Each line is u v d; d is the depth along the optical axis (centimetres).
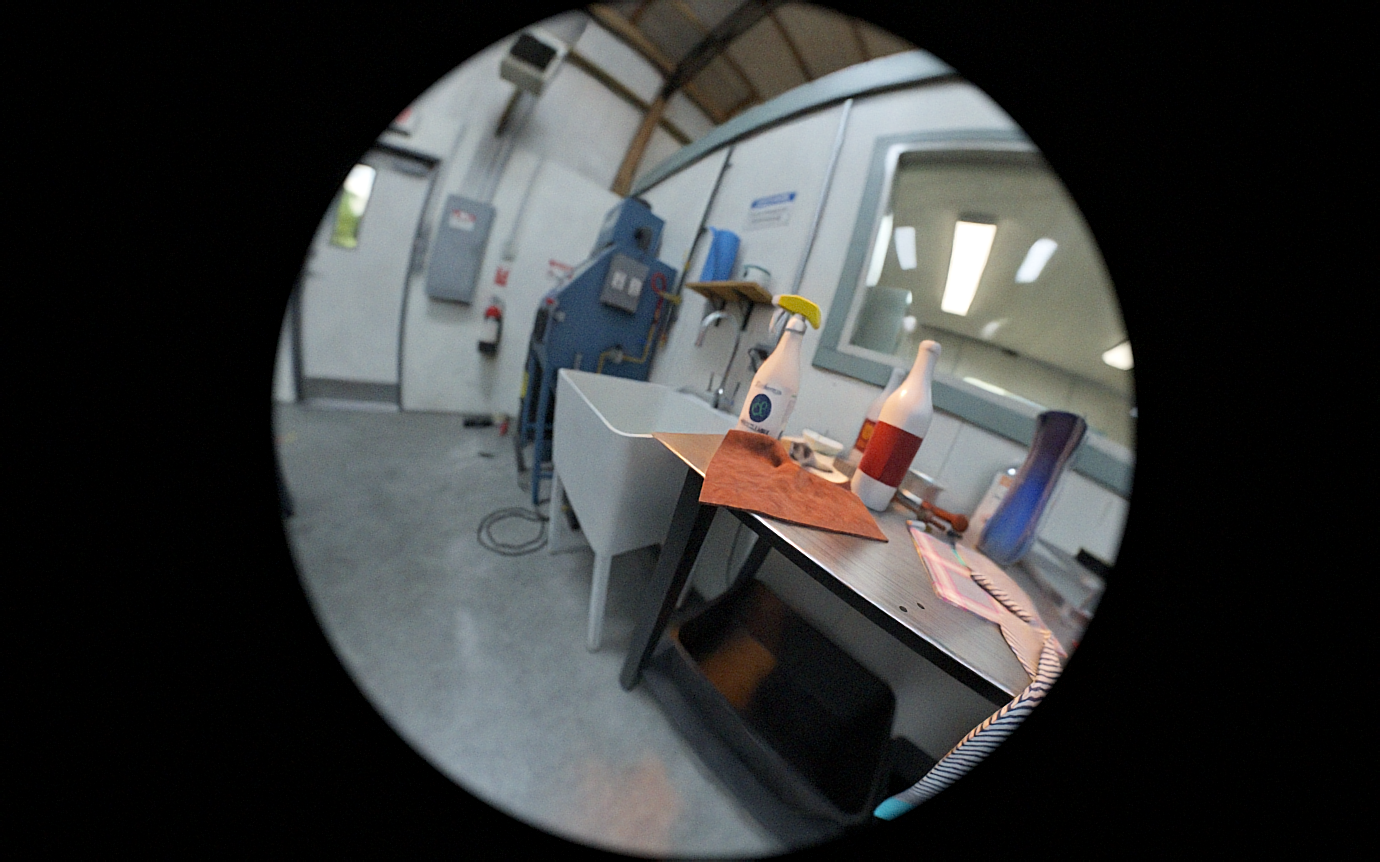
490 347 161.8
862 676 45.6
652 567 113.7
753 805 23.9
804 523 23.5
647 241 119.9
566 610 76.2
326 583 31.2
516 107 99.8
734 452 37.7
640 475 48.8
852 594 20.6
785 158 80.9
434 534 74.6
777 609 66.7
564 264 185.8
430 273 113.2
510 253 150.6
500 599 67.6
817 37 91.3
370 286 93.4
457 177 99.2
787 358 39.4
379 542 55.7
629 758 38.1
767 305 89.1
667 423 108.0
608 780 31.3
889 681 47.8
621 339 122.0
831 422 71.7
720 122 198.4
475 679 40.6
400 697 24.7
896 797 7.5
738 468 32.4
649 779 34.1
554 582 85.3
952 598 15.5
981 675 8.2
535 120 114.0
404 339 121.4
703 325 77.4
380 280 97.2
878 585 16.8
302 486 44.6
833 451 59.6
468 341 158.0
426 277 112.7
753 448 38.9
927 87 35.1
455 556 72.3
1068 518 25.9
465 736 26.7
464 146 90.2
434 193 94.4
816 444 59.4
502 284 159.2
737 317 99.3
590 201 172.6
